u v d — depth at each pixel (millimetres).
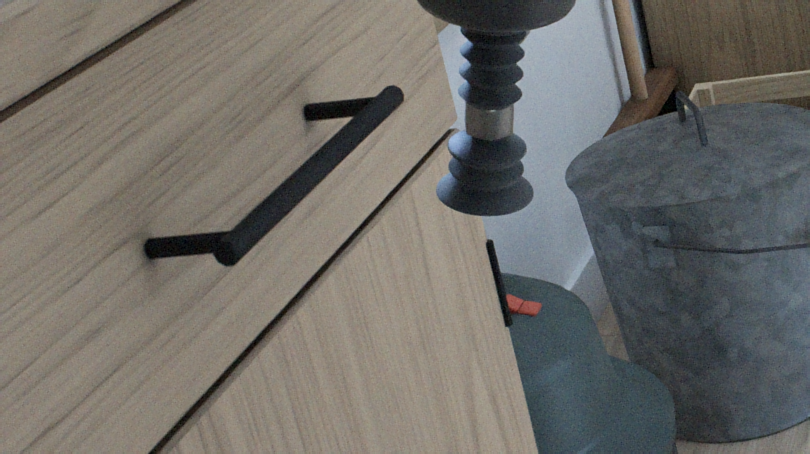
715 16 2457
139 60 620
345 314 756
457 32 1830
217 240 605
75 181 577
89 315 578
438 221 862
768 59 2467
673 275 1737
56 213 566
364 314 773
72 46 571
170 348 622
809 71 2328
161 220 624
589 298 2131
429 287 844
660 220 1710
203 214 652
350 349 757
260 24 707
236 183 677
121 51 610
